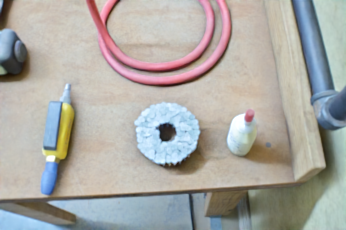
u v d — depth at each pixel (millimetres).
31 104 597
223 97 592
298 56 520
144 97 596
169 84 597
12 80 615
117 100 595
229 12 653
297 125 510
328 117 326
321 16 518
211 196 927
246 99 590
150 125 543
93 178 549
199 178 545
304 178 515
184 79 594
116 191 541
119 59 605
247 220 1246
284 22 542
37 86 609
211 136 568
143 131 540
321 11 517
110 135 574
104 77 611
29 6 672
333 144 508
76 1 672
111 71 615
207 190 554
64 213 1257
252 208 1199
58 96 601
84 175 551
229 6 658
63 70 619
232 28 640
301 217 674
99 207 1398
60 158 549
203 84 601
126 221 1377
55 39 643
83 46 635
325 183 546
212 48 626
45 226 1376
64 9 666
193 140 534
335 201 510
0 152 568
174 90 599
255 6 656
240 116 480
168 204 1396
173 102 591
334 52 484
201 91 597
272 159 552
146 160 557
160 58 622
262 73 606
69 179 550
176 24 646
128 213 1387
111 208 1396
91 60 624
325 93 345
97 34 643
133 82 606
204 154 558
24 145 571
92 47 634
